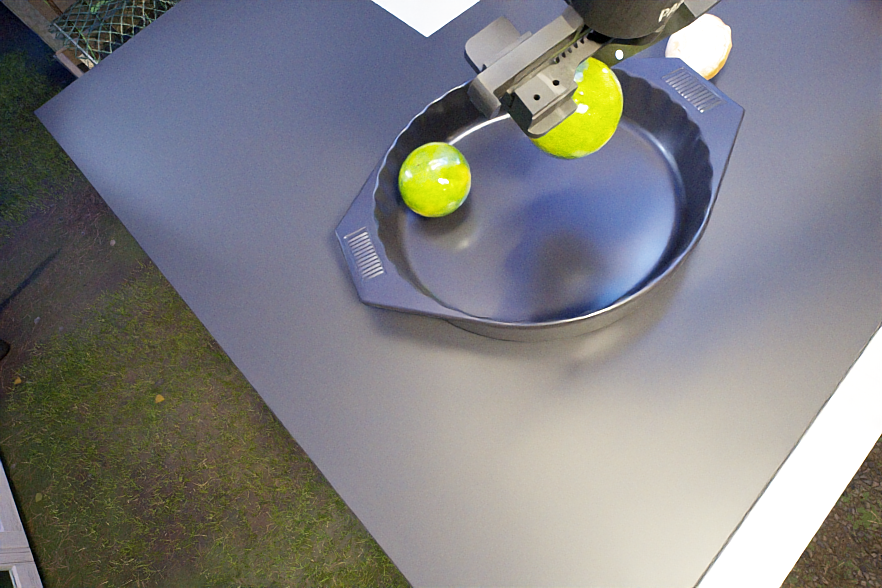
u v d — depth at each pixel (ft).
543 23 1.644
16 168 7.207
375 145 1.567
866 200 1.082
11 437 4.829
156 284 5.311
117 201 1.770
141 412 4.580
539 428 1.026
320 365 1.232
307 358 1.252
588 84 0.894
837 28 1.326
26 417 4.901
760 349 0.991
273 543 3.700
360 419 1.136
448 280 1.238
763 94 1.284
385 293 1.098
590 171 1.287
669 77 1.194
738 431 0.932
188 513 3.985
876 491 2.948
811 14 1.372
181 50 2.181
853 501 2.953
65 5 6.154
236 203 1.603
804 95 1.251
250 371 1.277
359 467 1.083
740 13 1.441
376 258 1.156
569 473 0.971
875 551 2.821
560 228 1.228
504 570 0.920
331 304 1.313
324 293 1.337
